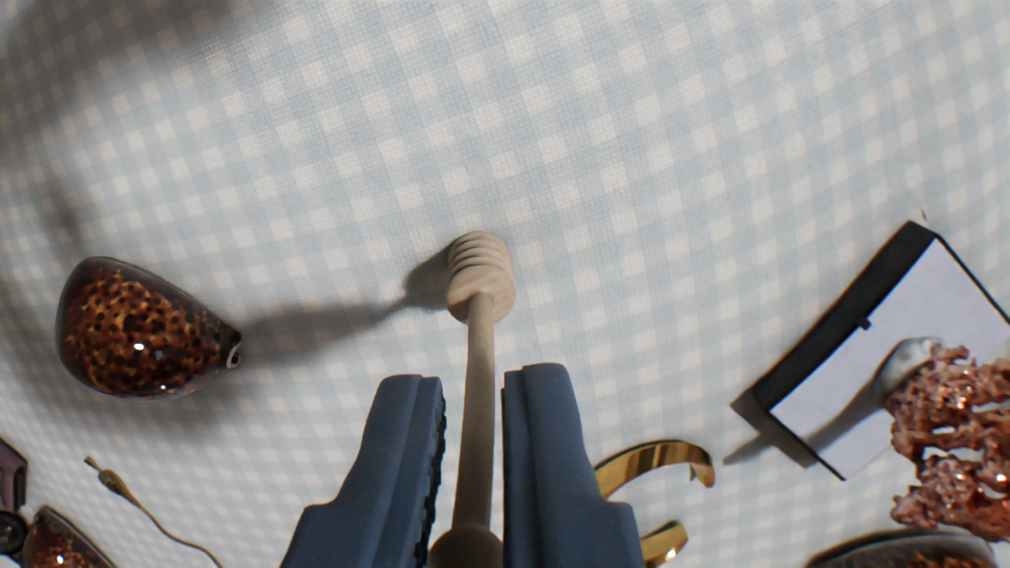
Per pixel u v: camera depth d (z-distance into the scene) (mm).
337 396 161
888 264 65
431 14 141
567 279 124
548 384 55
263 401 175
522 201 131
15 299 239
